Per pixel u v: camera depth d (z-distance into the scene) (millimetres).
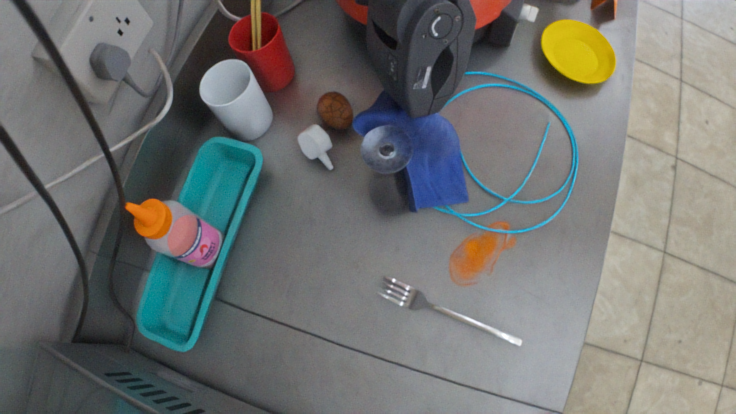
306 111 570
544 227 542
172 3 427
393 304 528
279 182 554
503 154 558
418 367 515
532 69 580
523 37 590
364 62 582
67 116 345
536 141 561
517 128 564
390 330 523
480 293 529
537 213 545
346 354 518
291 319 525
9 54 266
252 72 523
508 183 552
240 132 536
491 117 567
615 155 559
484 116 567
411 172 529
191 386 461
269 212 547
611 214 545
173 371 493
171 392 407
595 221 543
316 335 523
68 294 424
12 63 270
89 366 356
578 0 601
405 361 517
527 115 568
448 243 539
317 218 545
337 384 512
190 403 400
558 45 584
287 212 547
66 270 412
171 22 443
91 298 435
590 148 560
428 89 369
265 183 554
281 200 550
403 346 519
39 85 299
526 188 551
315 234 542
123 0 322
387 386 512
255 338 522
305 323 524
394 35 329
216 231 504
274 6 604
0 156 285
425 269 534
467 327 523
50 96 315
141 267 528
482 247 538
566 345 518
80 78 313
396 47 339
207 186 545
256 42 543
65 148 358
